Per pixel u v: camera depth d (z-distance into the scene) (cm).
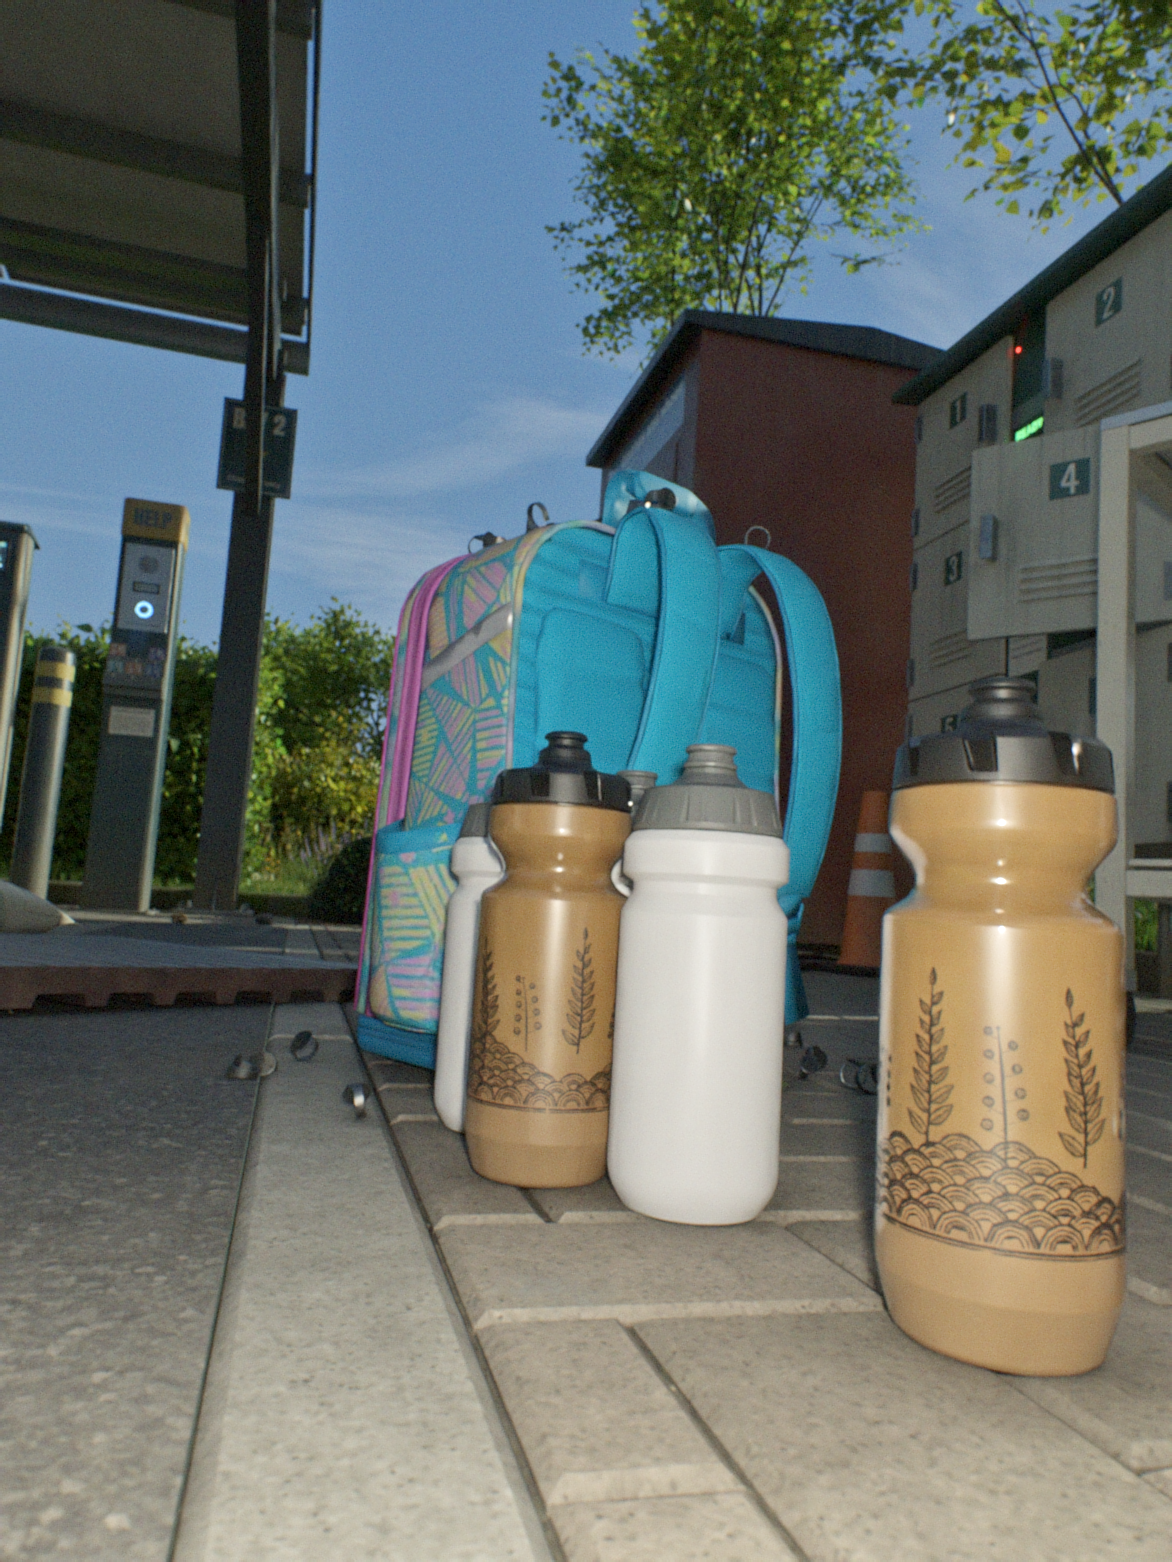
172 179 410.0
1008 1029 32.2
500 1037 49.0
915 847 35.4
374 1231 40.9
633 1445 26.0
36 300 473.0
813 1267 40.3
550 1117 48.0
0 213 433.1
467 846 60.5
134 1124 56.4
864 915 269.2
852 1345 33.1
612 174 575.8
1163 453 140.7
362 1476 23.9
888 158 567.9
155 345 490.9
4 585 377.5
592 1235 42.4
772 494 307.8
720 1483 25.1
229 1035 91.3
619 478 80.6
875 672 311.0
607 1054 49.6
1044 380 242.4
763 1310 36.2
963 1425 28.4
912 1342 33.7
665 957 45.4
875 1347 33.1
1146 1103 86.3
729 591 83.8
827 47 476.9
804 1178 53.5
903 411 321.5
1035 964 32.3
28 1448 24.4
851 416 316.8
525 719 72.8
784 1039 107.3
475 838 60.5
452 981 60.0
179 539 419.0
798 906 82.1
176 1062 76.2
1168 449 132.5
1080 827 33.1
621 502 80.7
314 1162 50.7
